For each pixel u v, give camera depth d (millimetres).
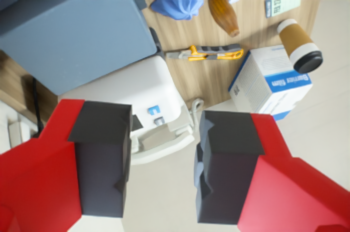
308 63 615
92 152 56
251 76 728
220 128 62
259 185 57
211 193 60
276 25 660
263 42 705
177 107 557
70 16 330
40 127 502
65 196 56
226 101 918
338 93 864
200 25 586
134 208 857
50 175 51
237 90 804
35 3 321
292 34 628
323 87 879
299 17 659
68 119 60
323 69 898
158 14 527
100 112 63
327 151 815
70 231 549
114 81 508
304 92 721
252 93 739
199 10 549
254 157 56
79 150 56
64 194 56
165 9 490
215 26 603
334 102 858
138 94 495
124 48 408
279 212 53
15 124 476
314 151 822
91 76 436
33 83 528
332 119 842
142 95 494
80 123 59
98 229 678
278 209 53
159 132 922
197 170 72
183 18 501
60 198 55
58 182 54
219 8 356
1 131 456
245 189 60
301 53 608
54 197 54
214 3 361
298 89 691
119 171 58
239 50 671
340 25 938
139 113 518
